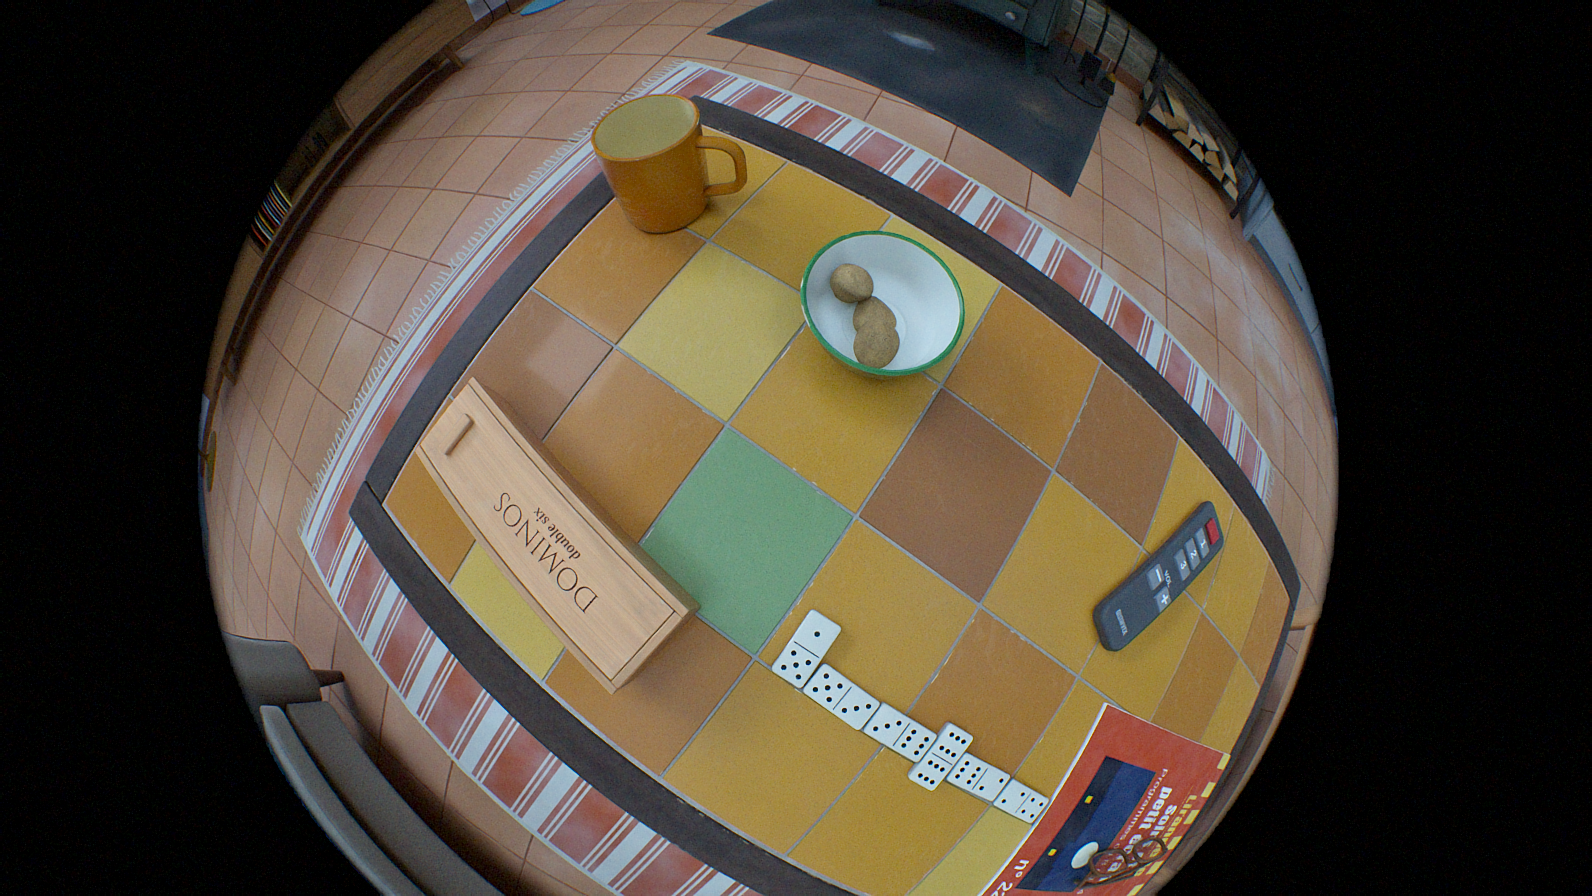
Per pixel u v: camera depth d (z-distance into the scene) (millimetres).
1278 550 305
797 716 308
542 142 963
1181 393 785
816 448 343
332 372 866
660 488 341
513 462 301
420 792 673
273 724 321
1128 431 339
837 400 350
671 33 1052
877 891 275
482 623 326
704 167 341
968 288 366
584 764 303
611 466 345
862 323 332
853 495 336
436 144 1011
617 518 338
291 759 306
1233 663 289
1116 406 343
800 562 329
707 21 1065
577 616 281
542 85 1027
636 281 375
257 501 812
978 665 310
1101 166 918
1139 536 322
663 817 294
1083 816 271
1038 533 326
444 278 889
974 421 344
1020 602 317
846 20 1044
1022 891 259
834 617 321
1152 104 851
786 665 308
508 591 330
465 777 686
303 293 941
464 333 373
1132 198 895
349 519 787
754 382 354
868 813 291
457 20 825
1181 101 783
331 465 815
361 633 740
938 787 293
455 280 884
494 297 379
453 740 699
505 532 292
